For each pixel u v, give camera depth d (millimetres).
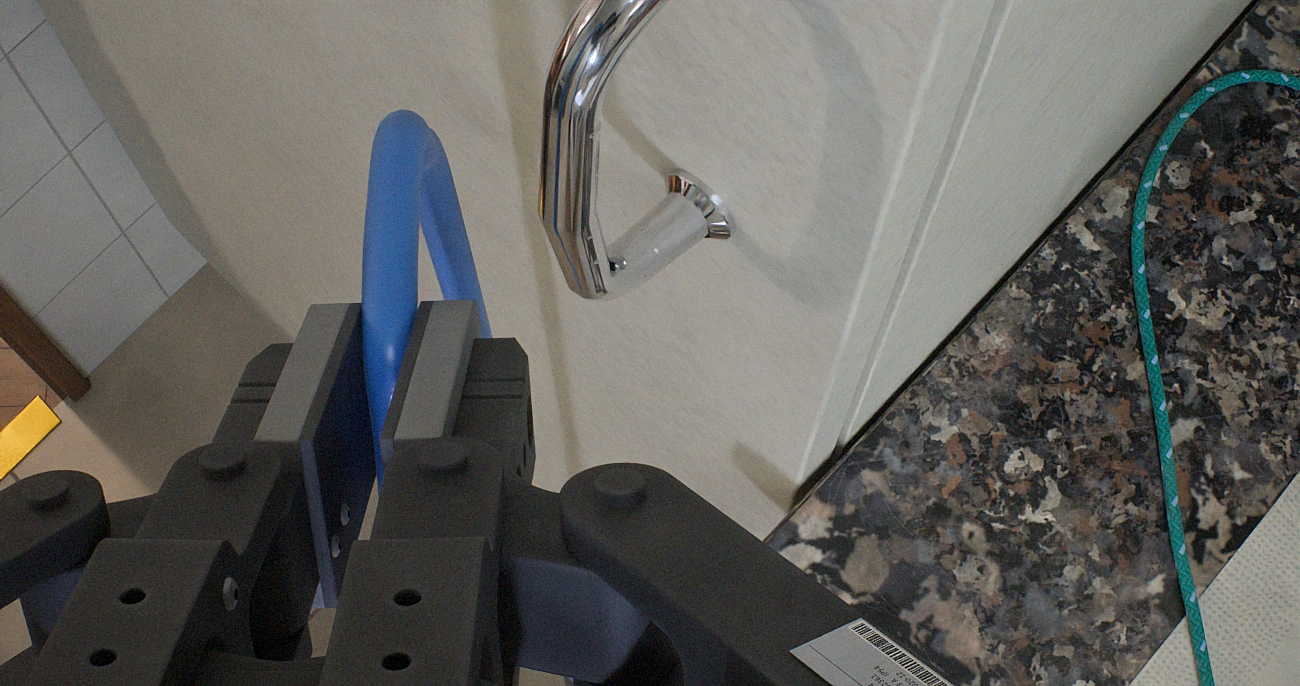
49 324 1357
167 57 802
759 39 315
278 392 192
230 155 871
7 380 1468
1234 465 522
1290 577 509
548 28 392
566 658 173
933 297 455
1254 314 540
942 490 519
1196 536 514
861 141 315
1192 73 592
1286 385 532
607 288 371
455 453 174
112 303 1419
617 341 556
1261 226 550
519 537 172
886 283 389
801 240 374
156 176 1193
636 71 372
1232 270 545
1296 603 506
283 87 653
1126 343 536
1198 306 540
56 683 135
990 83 315
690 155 386
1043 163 444
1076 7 330
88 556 169
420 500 169
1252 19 578
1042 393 530
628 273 380
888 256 366
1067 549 513
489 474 173
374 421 212
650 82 371
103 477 1439
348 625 142
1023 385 531
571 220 324
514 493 179
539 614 171
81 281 1353
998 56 303
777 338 434
